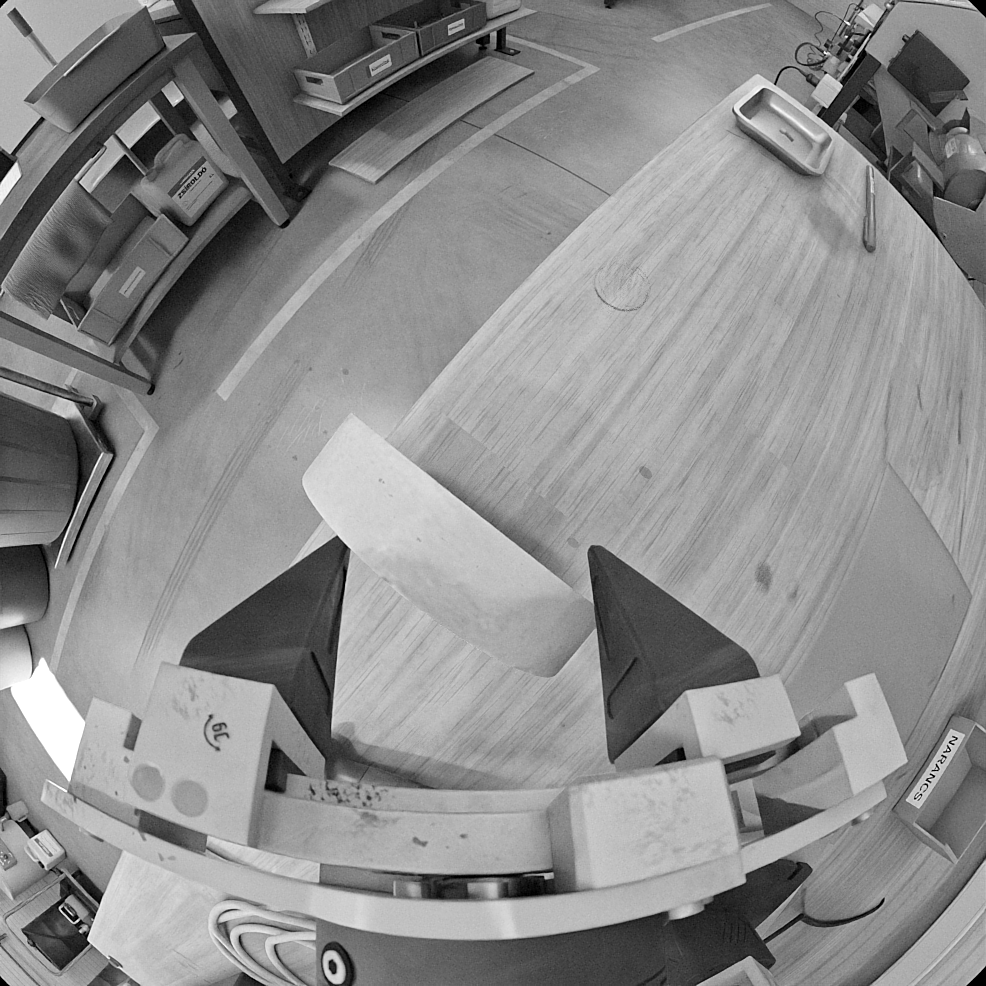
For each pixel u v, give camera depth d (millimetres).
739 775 65
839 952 175
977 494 209
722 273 220
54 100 239
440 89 1205
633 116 1210
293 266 1167
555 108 1211
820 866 189
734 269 221
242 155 807
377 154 1179
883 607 204
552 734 204
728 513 211
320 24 652
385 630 208
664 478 212
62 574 1107
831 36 1395
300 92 821
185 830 55
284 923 191
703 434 214
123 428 1140
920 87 225
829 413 214
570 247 222
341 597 113
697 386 216
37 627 1091
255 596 92
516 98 1217
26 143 483
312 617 88
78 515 1061
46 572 1098
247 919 190
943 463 211
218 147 1226
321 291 1159
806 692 202
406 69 840
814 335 218
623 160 1189
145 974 167
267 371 1144
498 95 1219
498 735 204
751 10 1362
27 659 1039
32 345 599
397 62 803
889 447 212
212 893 192
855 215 226
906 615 203
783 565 208
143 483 1126
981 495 209
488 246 1163
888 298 220
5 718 1051
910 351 217
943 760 171
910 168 308
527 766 203
